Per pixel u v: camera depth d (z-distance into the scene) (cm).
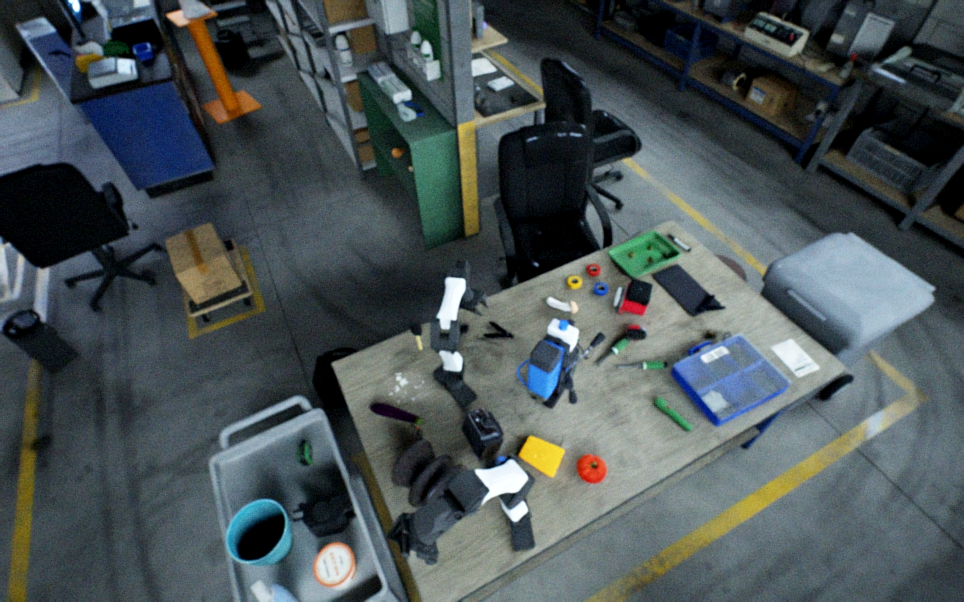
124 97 359.4
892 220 365.3
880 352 293.9
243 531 160.6
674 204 386.0
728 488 247.2
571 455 179.9
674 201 388.3
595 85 509.2
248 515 160.7
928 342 297.0
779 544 230.1
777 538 231.8
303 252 367.4
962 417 266.2
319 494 176.0
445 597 152.8
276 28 588.1
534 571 226.9
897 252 344.7
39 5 620.5
